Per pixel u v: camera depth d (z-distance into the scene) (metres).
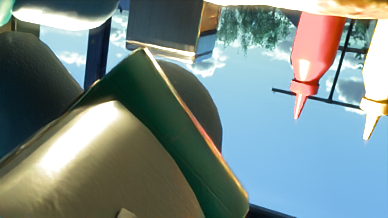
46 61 0.066
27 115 0.064
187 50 0.761
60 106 0.065
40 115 0.064
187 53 0.764
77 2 0.082
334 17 0.690
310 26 0.706
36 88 0.064
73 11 0.083
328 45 0.705
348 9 0.122
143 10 0.782
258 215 8.100
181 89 0.053
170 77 0.054
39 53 0.066
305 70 0.730
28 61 0.064
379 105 0.676
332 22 0.693
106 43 5.475
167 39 0.774
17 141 0.064
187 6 0.743
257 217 8.118
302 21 0.718
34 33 0.783
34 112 0.064
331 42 0.704
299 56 0.726
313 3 0.125
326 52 0.709
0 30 0.785
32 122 0.064
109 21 5.382
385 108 0.675
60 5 0.081
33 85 0.064
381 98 0.674
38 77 0.064
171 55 0.777
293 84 0.753
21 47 0.065
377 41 0.657
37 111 0.064
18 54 0.064
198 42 0.755
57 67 0.067
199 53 0.774
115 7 0.087
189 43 0.757
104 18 0.087
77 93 0.068
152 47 0.791
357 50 7.326
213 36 0.811
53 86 0.065
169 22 0.764
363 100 0.694
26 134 0.064
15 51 0.064
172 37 0.768
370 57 0.669
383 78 0.656
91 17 0.085
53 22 0.085
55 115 0.064
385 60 0.650
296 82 0.747
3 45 0.065
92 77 5.401
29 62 0.064
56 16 0.083
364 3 0.119
